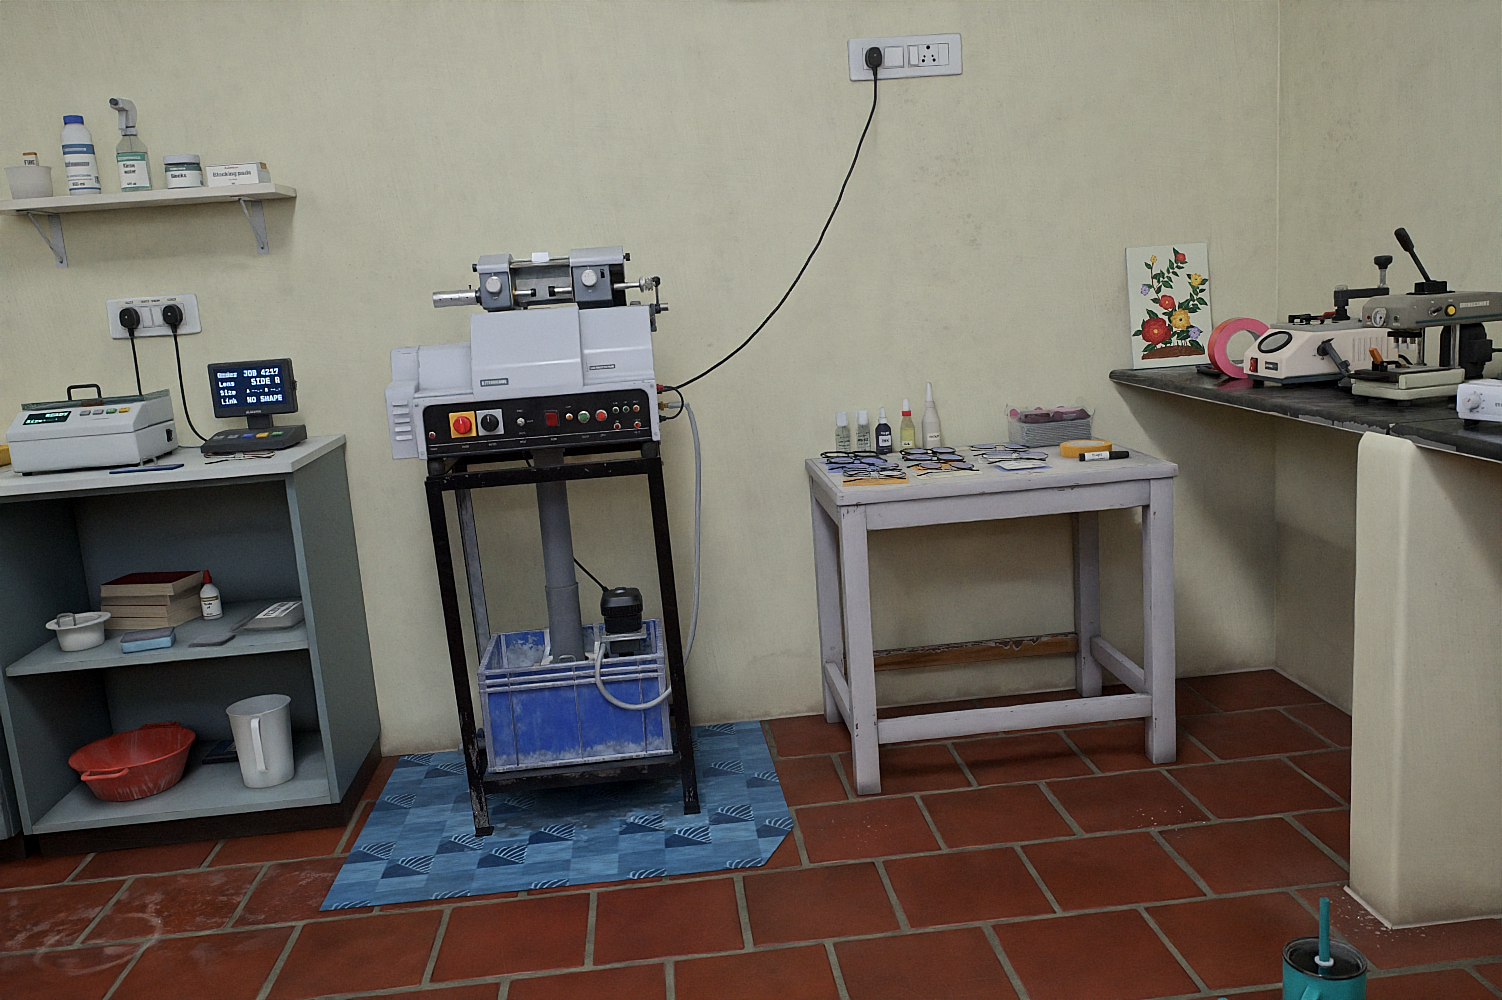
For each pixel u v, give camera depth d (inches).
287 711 105.95
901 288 116.28
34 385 110.88
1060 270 117.32
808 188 113.88
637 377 95.48
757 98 112.06
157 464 97.92
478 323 95.89
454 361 97.44
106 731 115.29
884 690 123.23
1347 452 109.90
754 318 115.55
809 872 90.81
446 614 97.08
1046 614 123.33
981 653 121.11
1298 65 112.38
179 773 107.17
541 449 95.43
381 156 110.06
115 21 106.18
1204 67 115.15
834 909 85.33
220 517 113.94
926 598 121.92
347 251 111.24
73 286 109.69
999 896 85.47
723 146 112.54
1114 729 113.46
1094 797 99.75
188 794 104.89
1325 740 107.79
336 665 105.19
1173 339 118.01
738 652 121.17
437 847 99.14
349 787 106.68
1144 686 105.77
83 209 106.67
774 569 120.01
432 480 95.25
